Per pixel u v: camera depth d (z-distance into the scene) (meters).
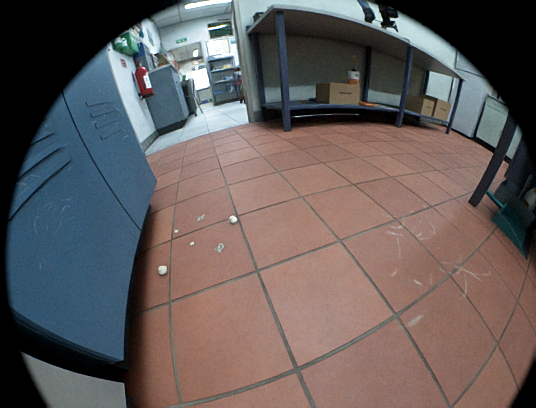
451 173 0.632
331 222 0.434
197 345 0.274
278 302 0.315
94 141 0.201
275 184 0.569
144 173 0.430
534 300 0.202
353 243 0.386
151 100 1.448
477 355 0.195
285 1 0.527
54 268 0.113
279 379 0.236
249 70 0.973
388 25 0.470
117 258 0.248
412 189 0.522
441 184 0.553
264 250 0.393
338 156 0.702
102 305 0.183
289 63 1.000
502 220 0.363
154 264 0.396
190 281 0.357
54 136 0.100
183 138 1.325
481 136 1.336
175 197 0.595
